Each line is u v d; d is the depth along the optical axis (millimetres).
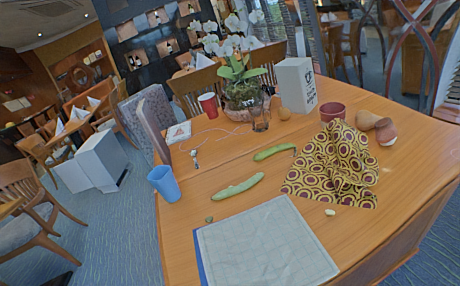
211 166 703
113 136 2216
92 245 1492
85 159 1910
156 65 4002
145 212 1755
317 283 300
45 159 2516
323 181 508
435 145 453
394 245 519
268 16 3629
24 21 3414
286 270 343
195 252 431
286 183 535
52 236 1692
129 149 2993
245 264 378
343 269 312
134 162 2603
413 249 745
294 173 545
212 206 546
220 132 877
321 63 2119
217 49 752
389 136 495
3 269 1497
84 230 1683
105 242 1507
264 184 564
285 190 521
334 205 440
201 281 364
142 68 3928
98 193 2205
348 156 487
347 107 773
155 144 677
